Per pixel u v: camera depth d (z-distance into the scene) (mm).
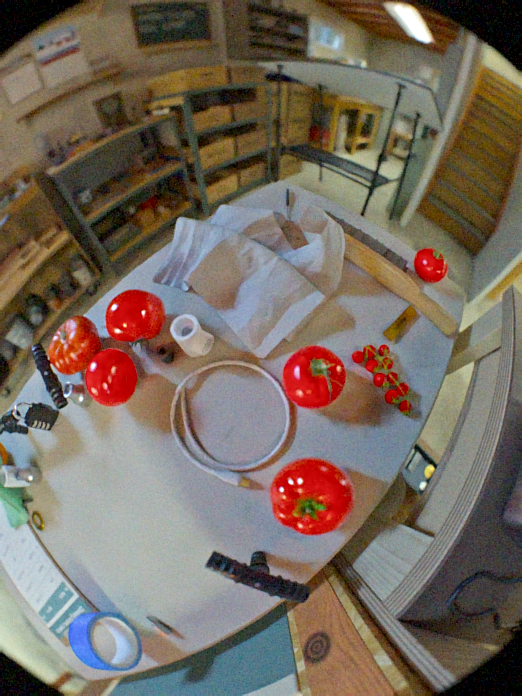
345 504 158
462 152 1137
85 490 223
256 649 122
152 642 122
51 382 228
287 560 191
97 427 260
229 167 1803
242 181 1567
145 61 549
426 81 1005
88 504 215
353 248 329
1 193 499
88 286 1176
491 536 92
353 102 1384
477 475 140
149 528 208
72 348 241
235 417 264
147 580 175
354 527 202
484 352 291
